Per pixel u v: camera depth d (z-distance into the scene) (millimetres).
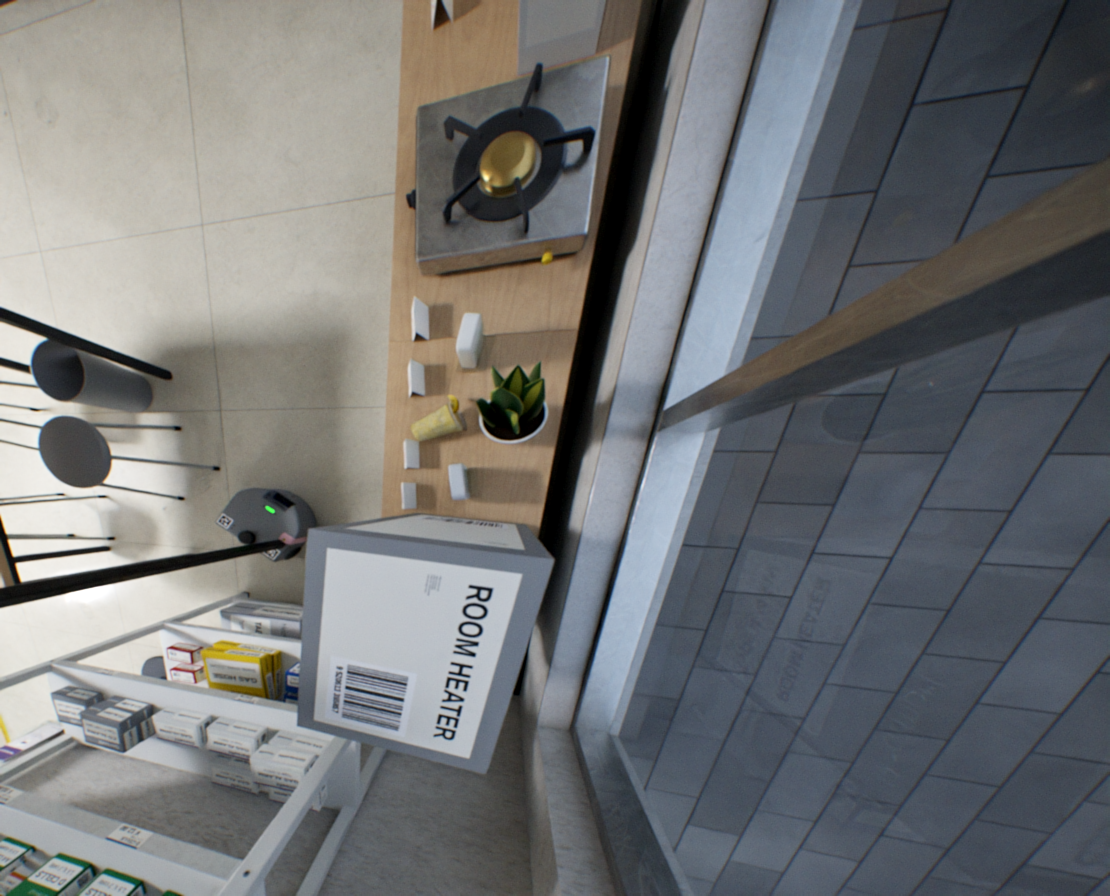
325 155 1156
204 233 1319
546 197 689
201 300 1396
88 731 901
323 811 904
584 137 630
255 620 1508
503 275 804
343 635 497
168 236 1353
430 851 813
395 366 917
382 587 459
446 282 835
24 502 1543
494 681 461
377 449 1405
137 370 1557
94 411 1678
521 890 739
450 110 685
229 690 1246
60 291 1533
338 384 1366
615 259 904
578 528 843
